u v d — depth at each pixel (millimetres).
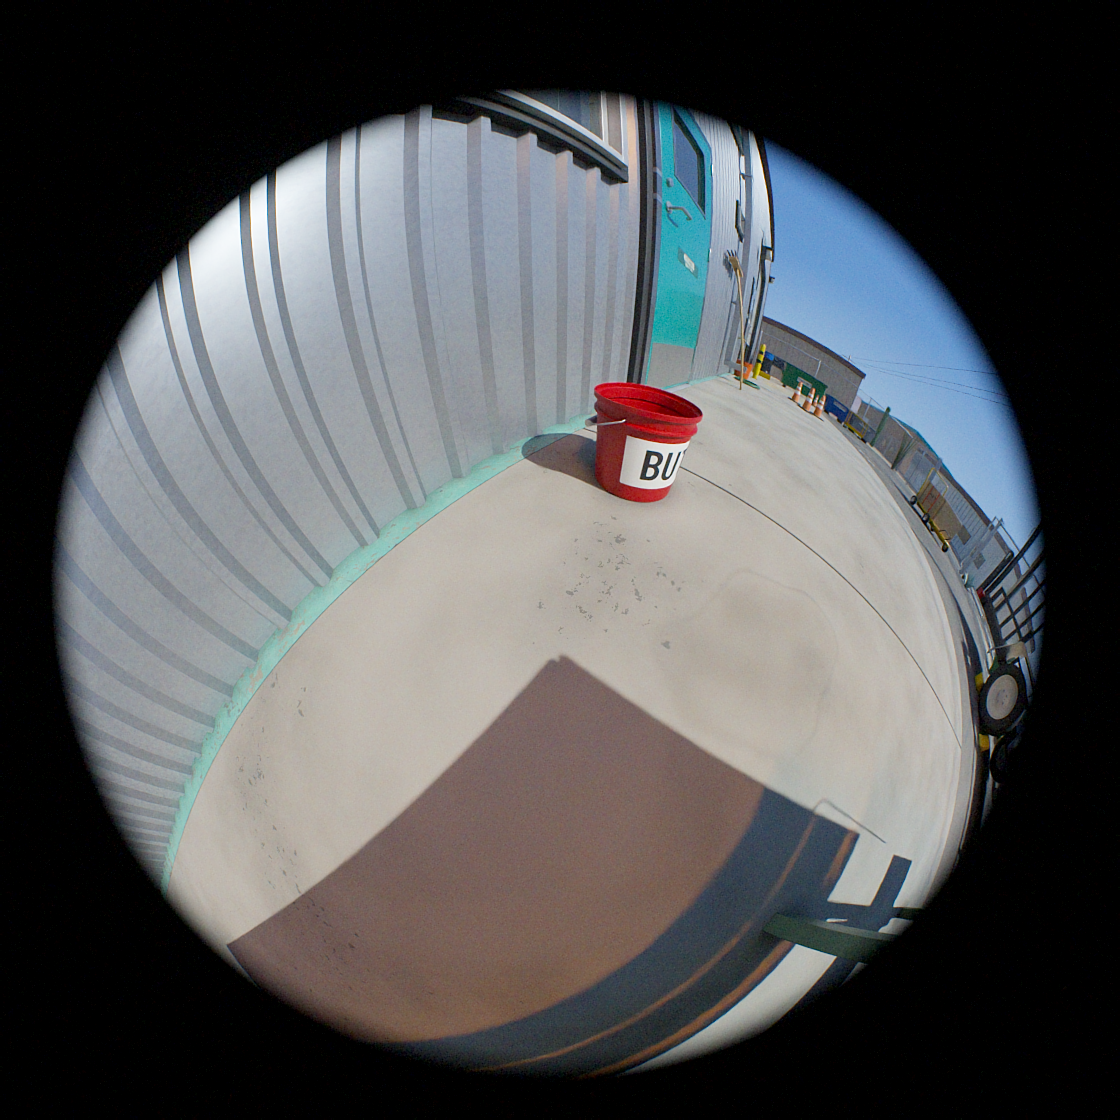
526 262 270
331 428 283
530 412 615
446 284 236
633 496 497
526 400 586
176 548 107
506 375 490
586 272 372
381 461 400
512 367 485
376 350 242
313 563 361
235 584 226
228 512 186
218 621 213
